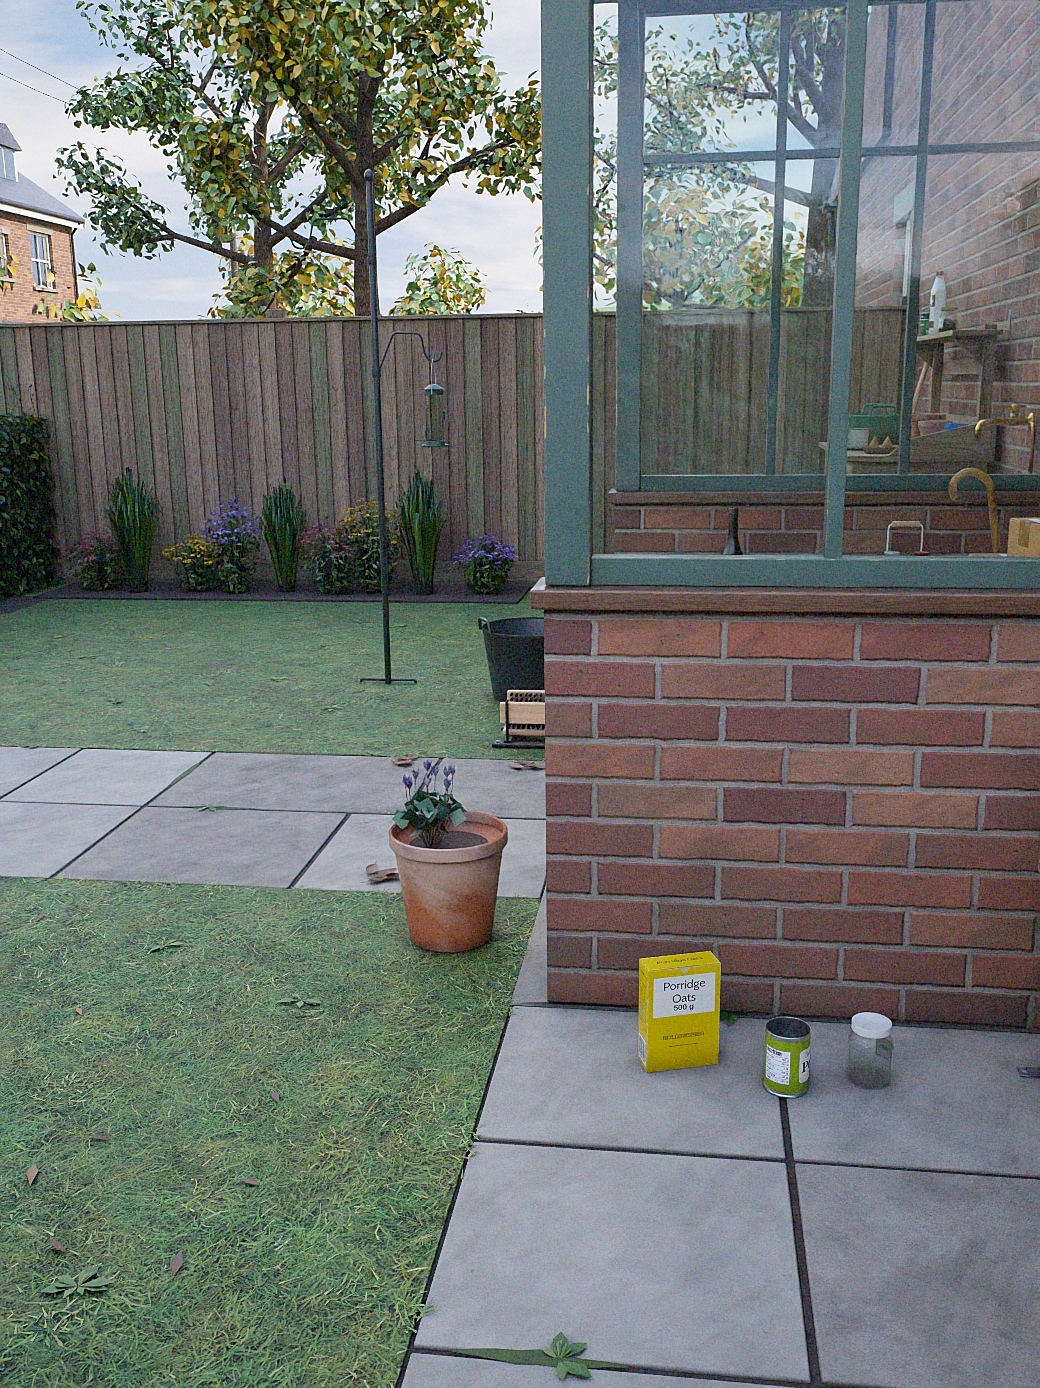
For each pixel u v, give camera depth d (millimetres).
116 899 2955
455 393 7186
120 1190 1884
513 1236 1771
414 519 6910
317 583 7155
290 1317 1623
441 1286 1675
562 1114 2064
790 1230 1776
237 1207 1842
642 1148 1973
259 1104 2105
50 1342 1586
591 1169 1920
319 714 4592
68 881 3067
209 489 7512
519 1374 1524
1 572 7150
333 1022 2372
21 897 2974
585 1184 1884
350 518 7438
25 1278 1700
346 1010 2417
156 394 7417
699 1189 1869
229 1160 1954
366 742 4225
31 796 3710
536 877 3055
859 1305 1630
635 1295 1654
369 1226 1796
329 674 5224
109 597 7143
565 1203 1841
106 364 7414
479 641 5852
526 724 4258
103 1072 2209
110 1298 1661
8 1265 1726
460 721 4472
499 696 4718
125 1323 1616
